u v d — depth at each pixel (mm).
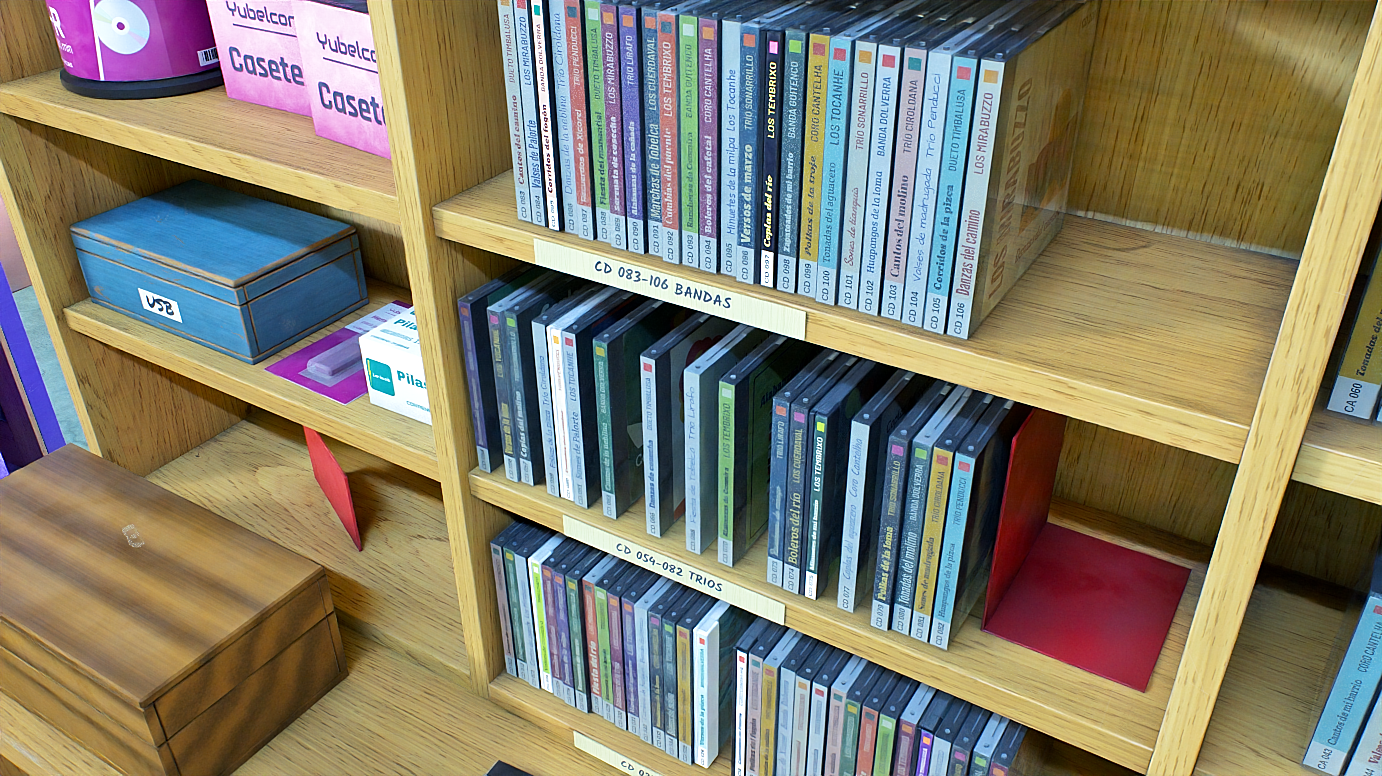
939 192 482
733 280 563
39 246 914
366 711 838
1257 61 548
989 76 449
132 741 746
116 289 920
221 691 761
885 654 613
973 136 464
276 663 798
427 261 657
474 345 690
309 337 899
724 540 653
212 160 737
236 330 852
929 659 599
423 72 612
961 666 594
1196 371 486
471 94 649
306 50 715
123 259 893
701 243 563
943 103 464
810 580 629
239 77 802
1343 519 627
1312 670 589
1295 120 550
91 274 931
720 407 607
